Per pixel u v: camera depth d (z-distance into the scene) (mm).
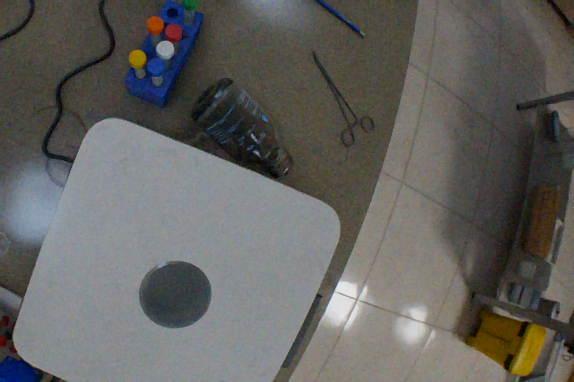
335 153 543
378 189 1391
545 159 1199
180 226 303
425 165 1395
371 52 550
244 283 301
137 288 301
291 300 301
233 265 302
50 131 537
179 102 545
